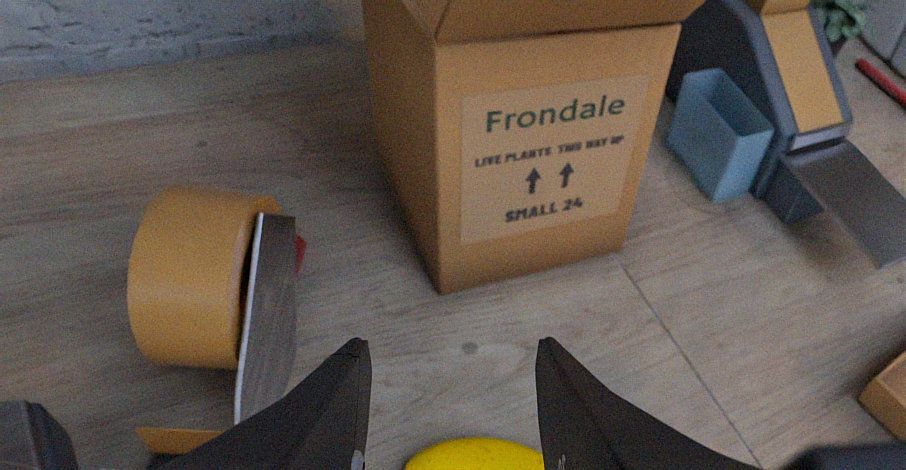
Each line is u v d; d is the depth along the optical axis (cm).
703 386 63.0
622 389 60.6
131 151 61.6
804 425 63.3
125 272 55.2
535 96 49.3
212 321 41.6
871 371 68.9
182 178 61.4
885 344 71.4
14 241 54.3
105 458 47.4
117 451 47.9
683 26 78.7
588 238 65.1
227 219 42.2
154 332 41.3
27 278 53.0
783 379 65.6
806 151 74.5
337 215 63.3
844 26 88.3
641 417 10.5
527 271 64.5
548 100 50.1
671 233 72.5
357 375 12.4
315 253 60.5
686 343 65.1
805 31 74.4
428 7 58.5
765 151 74.5
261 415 9.5
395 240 63.4
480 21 41.4
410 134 53.8
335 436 10.8
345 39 82.2
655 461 8.8
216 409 51.1
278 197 62.8
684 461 8.8
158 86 66.4
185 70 68.3
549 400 13.4
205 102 66.7
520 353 60.1
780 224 77.5
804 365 67.2
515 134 51.1
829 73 75.5
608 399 11.2
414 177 56.7
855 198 72.1
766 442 61.3
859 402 66.2
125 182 59.7
